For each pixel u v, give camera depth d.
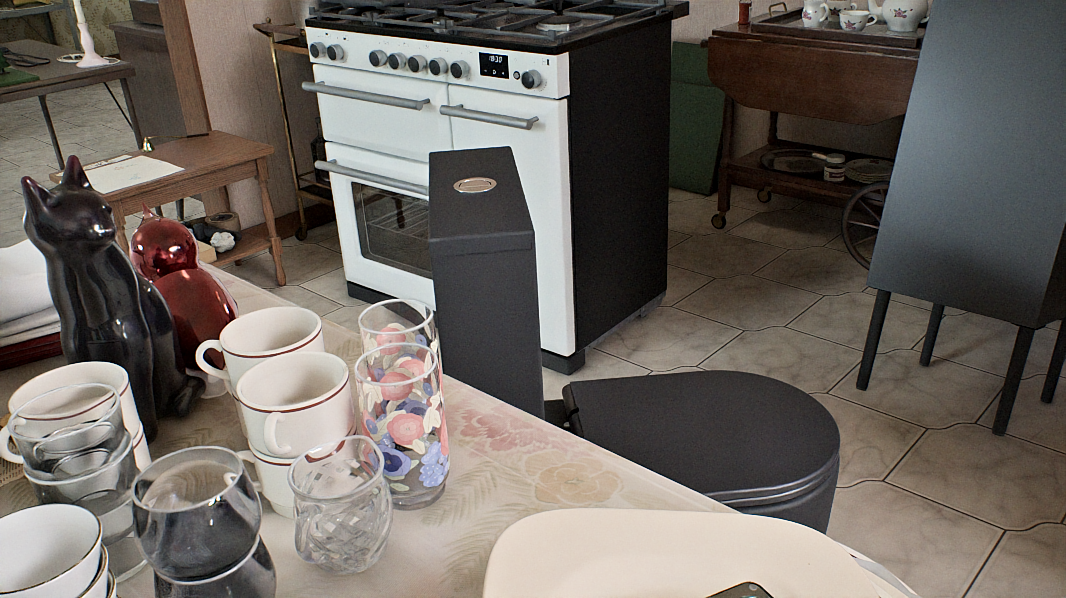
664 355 2.547
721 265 3.064
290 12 3.223
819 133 3.438
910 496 1.964
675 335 2.646
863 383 2.087
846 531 1.875
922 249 1.936
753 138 3.636
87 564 0.586
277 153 3.337
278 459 0.782
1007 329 2.591
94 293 0.857
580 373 2.481
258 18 3.138
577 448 0.896
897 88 2.657
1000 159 1.825
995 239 1.842
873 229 3.281
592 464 0.872
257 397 0.827
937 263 1.918
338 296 2.981
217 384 1.036
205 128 3.094
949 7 1.867
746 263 3.069
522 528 0.593
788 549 0.594
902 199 1.956
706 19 3.584
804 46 2.811
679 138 3.709
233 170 2.821
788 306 2.777
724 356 2.527
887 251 1.985
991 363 2.432
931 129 1.907
